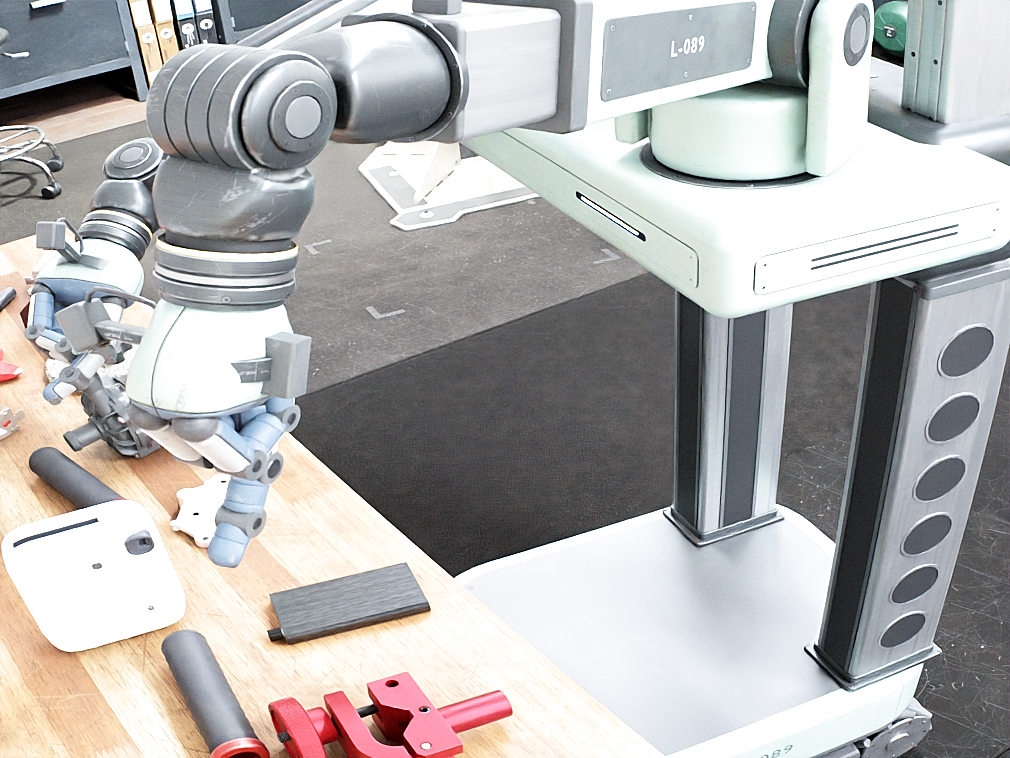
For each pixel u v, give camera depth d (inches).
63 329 21.90
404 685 29.02
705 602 62.87
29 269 55.27
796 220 33.01
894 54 171.28
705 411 61.12
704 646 60.01
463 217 130.00
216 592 34.76
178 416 20.05
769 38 31.78
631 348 104.05
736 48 30.34
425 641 32.58
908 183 34.53
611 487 87.28
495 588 64.92
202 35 177.48
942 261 36.12
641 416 94.96
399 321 110.68
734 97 33.70
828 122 32.98
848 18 31.41
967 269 41.04
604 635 61.23
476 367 102.86
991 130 37.79
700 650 59.78
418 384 101.05
